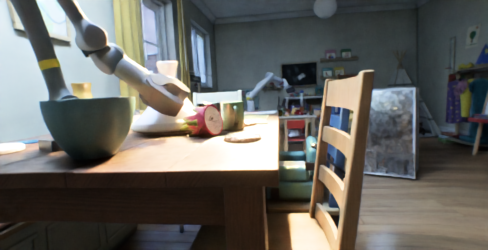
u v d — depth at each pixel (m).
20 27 1.471
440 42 4.794
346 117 0.981
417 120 2.745
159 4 3.627
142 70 0.826
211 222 0.519
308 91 5.951
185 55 3.649
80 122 0.524
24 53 1.507
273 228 0.885
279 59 5.970
